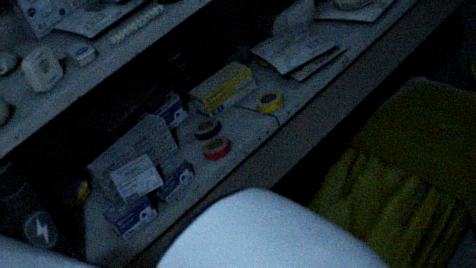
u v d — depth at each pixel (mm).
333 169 2059
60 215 1401
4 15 1493
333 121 1683
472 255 2048
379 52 1744
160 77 1787
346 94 1694
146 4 1395
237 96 1641
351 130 2084
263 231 346
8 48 1515
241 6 1908
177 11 1316
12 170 1183
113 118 1531
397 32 1776
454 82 2637
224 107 1631
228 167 1474
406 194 1885
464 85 2666
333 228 359
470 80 2625
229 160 1472
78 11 1438
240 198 364
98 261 1349
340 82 1672
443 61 2576
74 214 1515
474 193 1799
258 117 1556
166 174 1415
